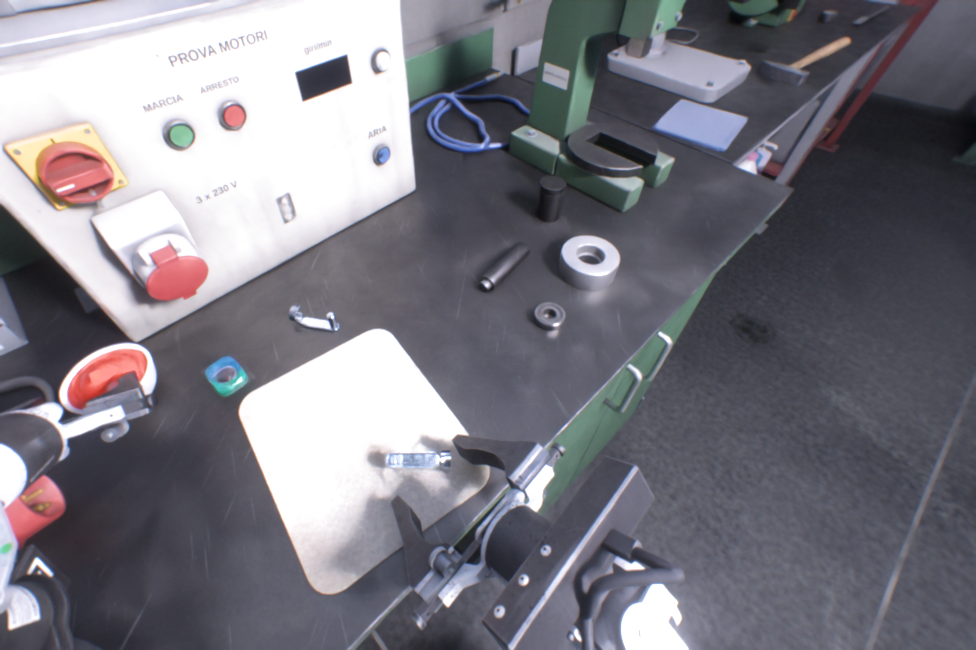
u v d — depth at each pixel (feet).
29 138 1.324
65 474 1.564
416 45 3.229
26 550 0.994
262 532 1.429
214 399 1.744
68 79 1.326
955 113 8.878
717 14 4.914
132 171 1.559
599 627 0.873
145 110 1.488
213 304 2.066
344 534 1.409
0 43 1.264
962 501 4.281
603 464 0.952
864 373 5.164
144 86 1.453
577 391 1.743
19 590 0.888
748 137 3.252
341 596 1.312
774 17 4.551
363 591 1.319
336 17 1.751
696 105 3.551
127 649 1.247
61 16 1.414
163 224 1.592
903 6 4.817
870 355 5.322
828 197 7.302
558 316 1.936
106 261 1.659
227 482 1.534
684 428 4.760
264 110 1.756
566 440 2.519
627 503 0.885
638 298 2.047
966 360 5.266
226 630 1.266
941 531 4.116
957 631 3.670
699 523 4.152
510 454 1.333
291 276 2.176
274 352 1.886
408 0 2.996
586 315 1.988
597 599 0.779
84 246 1.584
